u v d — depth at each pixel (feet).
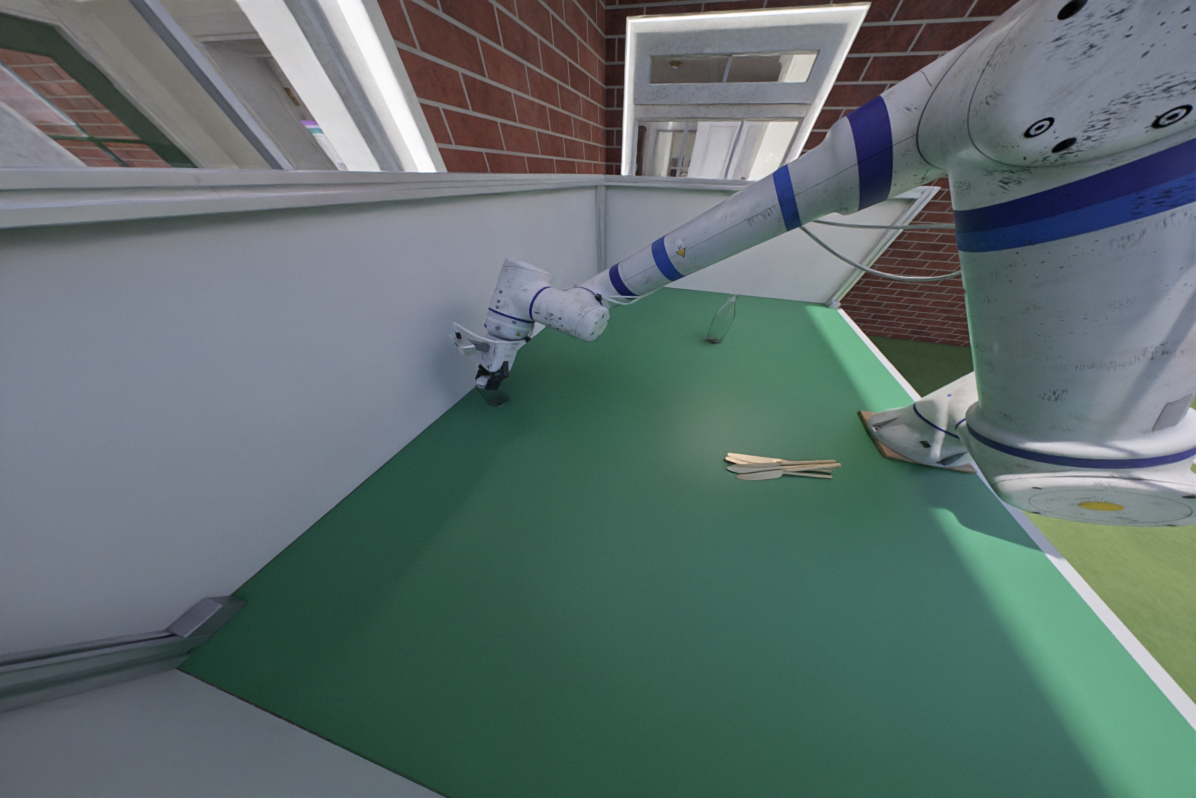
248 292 1.056
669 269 1.542
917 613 1.284
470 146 2.126
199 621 1.117
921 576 1.405
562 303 1.615
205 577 1.169
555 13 2.574
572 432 2.111
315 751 0.905
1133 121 0.480
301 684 1.056
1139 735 1.015
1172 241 0.586
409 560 1.397
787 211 1.136
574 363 2.868
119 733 0.797
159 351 0.908
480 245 2.096
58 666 0.830
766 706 1.045
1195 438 0.886
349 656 1.120
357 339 1.467
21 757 0.684
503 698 1.042
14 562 0.783
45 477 0.790
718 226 1.279
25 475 0.764
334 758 0.900
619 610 1.262
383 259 1.476
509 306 1.695
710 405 2.404
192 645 1.102
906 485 1.824
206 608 1.150
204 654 1.113
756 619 1.250
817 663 1.142
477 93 2.056
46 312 0.730
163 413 0.950
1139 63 0.441
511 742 0.963
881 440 2.058
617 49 3.559
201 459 1.063
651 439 2.078
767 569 1.410
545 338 3.275
